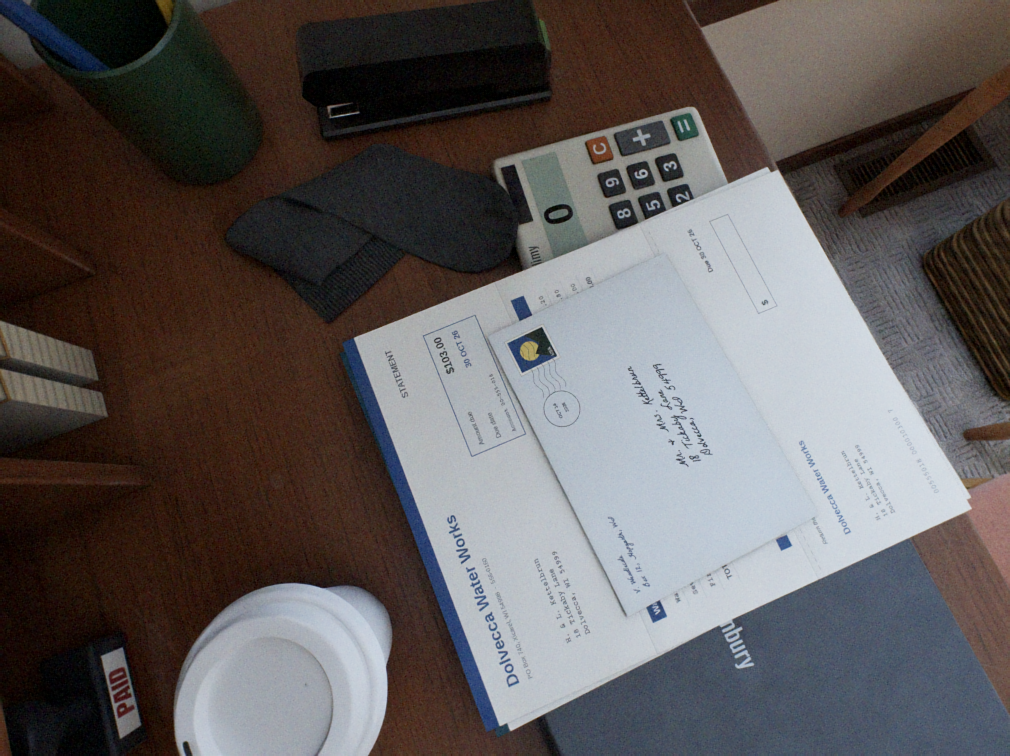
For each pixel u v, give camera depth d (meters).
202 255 0.342
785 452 0.292
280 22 0.376
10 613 0.300
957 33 0.899
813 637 0.276
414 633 0.298
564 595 0.278
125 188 0.351
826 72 0.855
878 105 1.055
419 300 0.336
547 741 0.275
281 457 0.317
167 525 0.310
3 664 0.295
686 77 0.367
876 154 1.190
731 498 0.286
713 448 0.291
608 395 0.296
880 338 1.112
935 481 0.289
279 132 0.359
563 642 0.274
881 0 0.727
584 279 0.312
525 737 0.288
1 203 0.349
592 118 0.361
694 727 0.267
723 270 0.313
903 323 1.118
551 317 0.305
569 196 0.332
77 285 0.338
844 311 0.308
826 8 0.698
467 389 0.299
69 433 0.320
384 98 0.354
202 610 0.301
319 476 0.315
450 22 0.313
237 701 0.205
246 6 0.379
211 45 0.295
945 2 0.794
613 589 0.278
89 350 0.328
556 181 0.334
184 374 0.327
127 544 0.308
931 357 1.104
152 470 0.316
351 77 0.312
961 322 1.099
